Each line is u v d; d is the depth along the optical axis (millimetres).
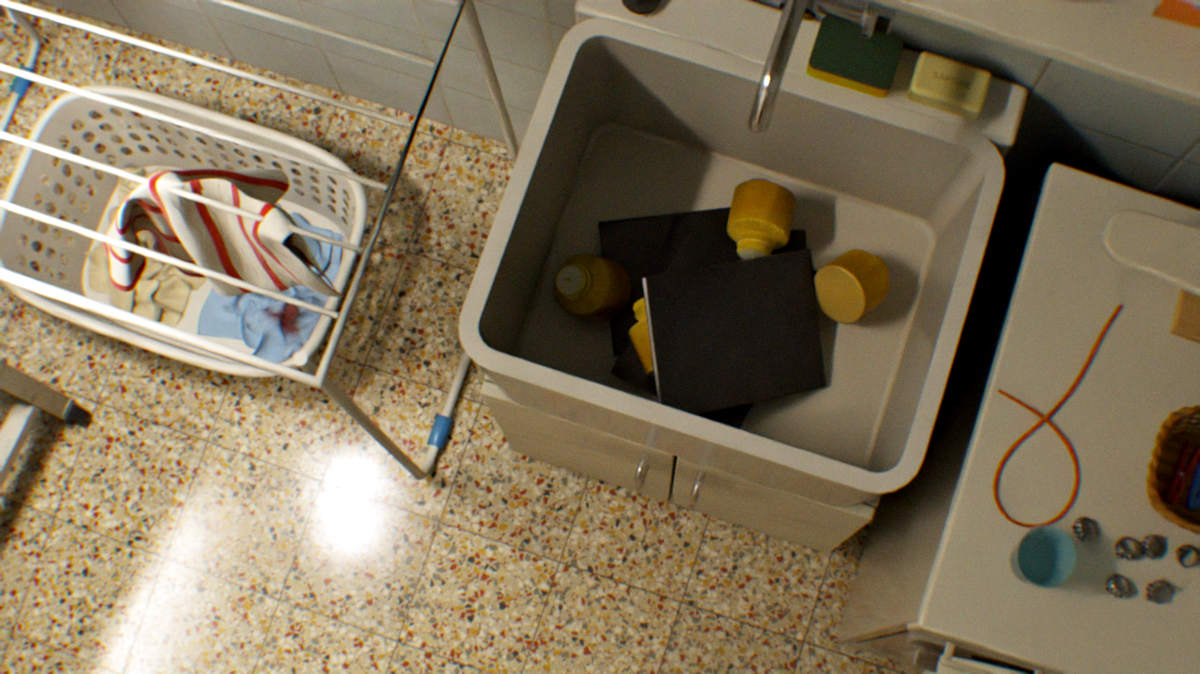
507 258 1872
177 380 2714
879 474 1781
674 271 2073
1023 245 1913
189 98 2822
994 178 1852
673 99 2011
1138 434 1815
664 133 2126
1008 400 1826
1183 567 1782
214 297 2737
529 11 2182
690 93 1976
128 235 1898
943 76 1841
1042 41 1314
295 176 2652
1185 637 1765
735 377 1997
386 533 2654
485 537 2650
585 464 2453
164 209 1856
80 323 2472
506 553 2644
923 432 1790
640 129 2139
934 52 1890
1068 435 1816
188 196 1818
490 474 2672
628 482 2494
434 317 2730
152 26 2794
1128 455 1810
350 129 2804
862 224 2111
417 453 2681
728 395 1994
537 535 2649
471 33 2078
